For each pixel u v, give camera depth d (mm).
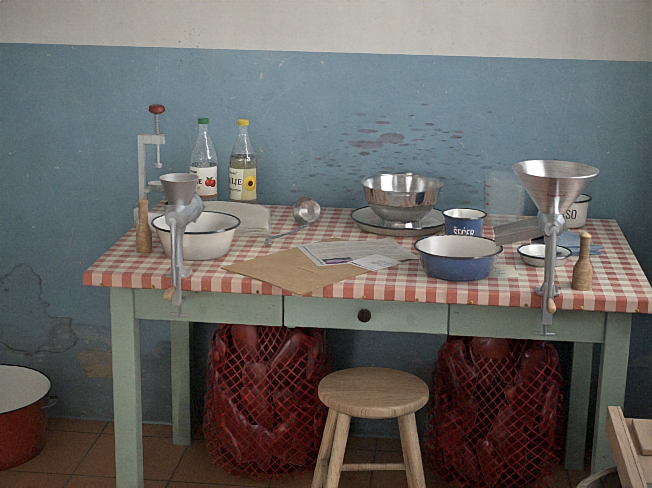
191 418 3754
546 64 3479
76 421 3929
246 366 3433
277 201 3676
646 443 2544
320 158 3625
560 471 3632
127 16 3574
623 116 3494
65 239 3784
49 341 3884
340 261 3024
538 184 2693
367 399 3013
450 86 3525
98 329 3854
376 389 3082
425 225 3400
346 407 2974
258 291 2867
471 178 3591
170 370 3864
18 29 3621
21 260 3819
